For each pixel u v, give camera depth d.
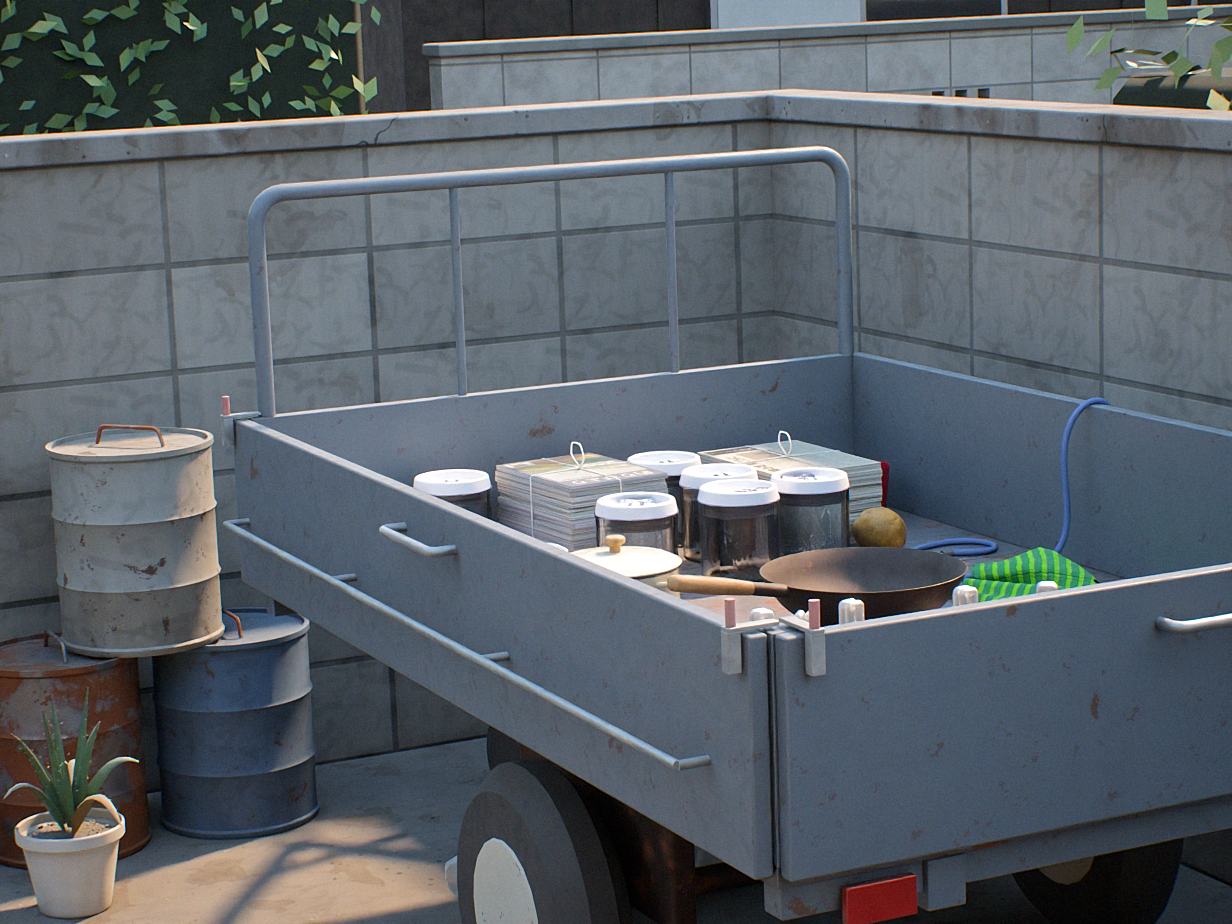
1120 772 3.105
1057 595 3.033
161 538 4.782
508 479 4.530
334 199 5.223
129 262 5.066
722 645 2.910
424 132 5.267
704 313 5.607
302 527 4.184
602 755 3.269
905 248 5.189
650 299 5.548
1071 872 4.199
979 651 2.996
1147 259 4.514
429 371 5.360
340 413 4.505
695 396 4.789
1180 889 4.493
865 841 2.966
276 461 4.262
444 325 5.359
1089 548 4.319
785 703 2.900
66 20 9.637
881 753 2.959
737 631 2.901
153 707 5.212
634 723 3.177
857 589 4.081
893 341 5.266
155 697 4.981
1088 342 4.690
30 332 5.004
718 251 5.600
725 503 4.277
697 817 3.054
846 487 4.385
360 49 10.167
